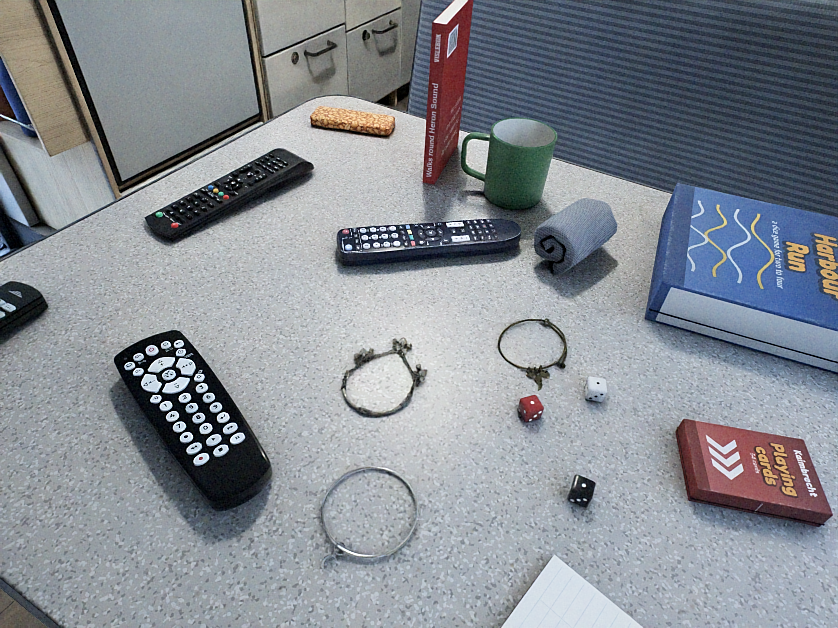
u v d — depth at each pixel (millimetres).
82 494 406
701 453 436
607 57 1021
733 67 941
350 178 734
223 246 617
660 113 1023
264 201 685
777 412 493
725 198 649
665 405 491
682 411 488
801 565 398
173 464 426
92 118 1362
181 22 1464
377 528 398
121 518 395
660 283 537
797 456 439
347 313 552
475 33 1110
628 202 727
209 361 499
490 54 1113
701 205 637
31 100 1239
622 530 407
